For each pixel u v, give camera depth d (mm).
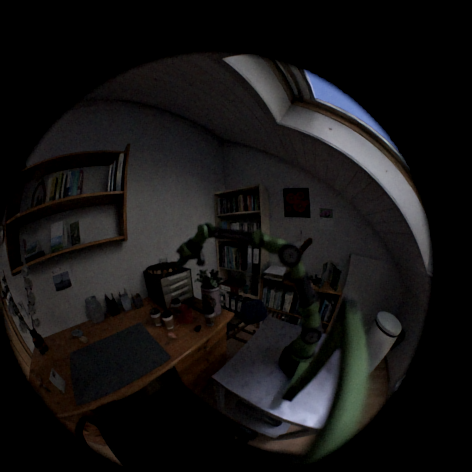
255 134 801
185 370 593
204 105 493
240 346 1331
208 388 842
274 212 1373
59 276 460
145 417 250
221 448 105
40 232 281
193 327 698
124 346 501
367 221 644
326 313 978
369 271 695
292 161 970
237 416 488
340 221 890
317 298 343
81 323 581
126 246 885
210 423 280
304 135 403
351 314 107
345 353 67
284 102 264
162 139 824
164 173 984
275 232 1438
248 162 1345
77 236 491
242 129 802
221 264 1792
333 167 512
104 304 777
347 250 907
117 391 255
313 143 431
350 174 400
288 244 337
